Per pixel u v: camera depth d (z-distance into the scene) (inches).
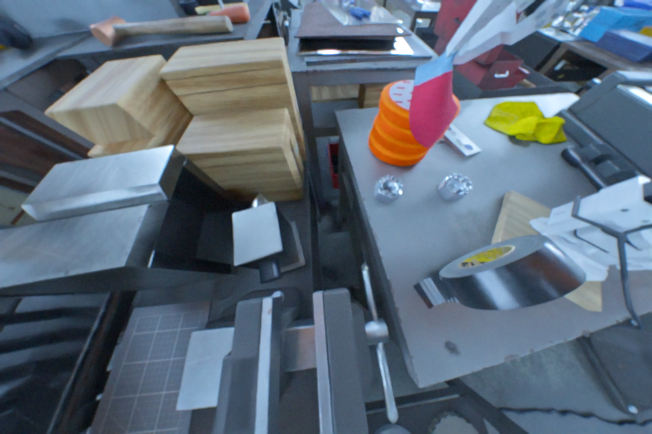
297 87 17.35
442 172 12.37
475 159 13.08
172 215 10.98
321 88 26.94
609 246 7.01
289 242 10.35
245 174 11.63
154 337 10.59
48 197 6.99
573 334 7.49
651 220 5.40
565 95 18.58
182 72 9.22
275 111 11.34
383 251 9.50
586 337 31.62
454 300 7.36
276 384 5.43
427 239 9.84
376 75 17.22
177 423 8.69
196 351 7.00
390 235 9.96
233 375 4.96
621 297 8.23
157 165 7.86
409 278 8.80
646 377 25.54
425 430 19.14
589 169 11.68
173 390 9.35
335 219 46.37
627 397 27.12
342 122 15.27
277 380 5.55
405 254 9.42
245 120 10.87
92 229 6.22
